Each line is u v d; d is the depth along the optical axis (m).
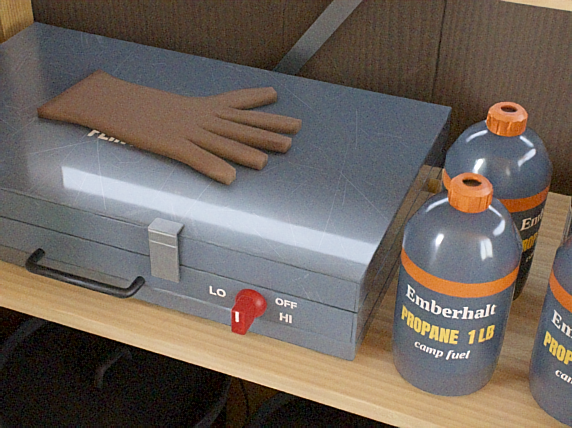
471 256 0.738
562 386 0.781
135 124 0.976
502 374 0.853
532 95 1.062
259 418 1.199
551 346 0.775
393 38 1.087
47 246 0.919
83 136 0.975
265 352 0.869
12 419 1.184
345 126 1.005
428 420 0.806
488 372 0.821
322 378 0.843
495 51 1.050
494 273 0.744
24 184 0.901
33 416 1.186
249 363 0.857
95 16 1.230
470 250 0.737
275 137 0.962
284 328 0.859
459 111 1.107
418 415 0.811
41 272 0.899
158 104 1.012
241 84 1.077
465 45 1.059
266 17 1.135
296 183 0.913
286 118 0.994
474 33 1.048
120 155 0.947
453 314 0.766
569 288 0.736
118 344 1.288
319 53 1.134
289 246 0.831
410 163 0.947
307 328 0.848
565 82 1.040
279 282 0.830
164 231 0.839
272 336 0.871
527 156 0.838
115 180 0.910
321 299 0.822
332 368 0.854
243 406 1.387
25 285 0.940
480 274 0.741
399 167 0.940
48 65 1.102
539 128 1.081
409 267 0.773
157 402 1.205
